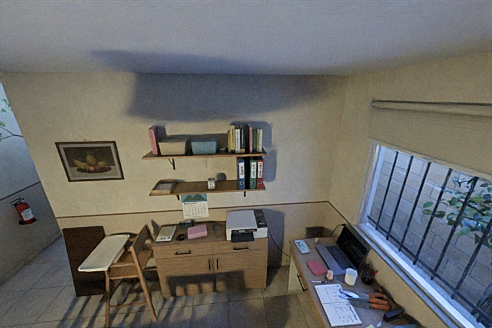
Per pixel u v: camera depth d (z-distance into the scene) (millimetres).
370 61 1091
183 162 1944
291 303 2109
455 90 981
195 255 1941
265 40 676
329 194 2266
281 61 1090
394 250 1535
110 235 2135
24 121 1664
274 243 2432
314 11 444
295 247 1909
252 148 1781
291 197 2228
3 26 539
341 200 2025
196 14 460
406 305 1305
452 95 995
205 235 1978
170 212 2120
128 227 2126
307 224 2387
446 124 1012
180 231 2046
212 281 2086
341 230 2045
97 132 1759
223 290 2150
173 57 975
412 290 1234
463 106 910
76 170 1843
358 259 1643
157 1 397
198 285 2083
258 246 1991
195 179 2021
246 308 2060
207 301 2130
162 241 1906
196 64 1193
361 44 729
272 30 573
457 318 1038
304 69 1421
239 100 1801
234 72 1601
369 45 744
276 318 1967
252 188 1859
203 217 2188
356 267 1647
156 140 1725
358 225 1813
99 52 862
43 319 1960
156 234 2196
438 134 1052
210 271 2035
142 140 1827
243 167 1775
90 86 1629
